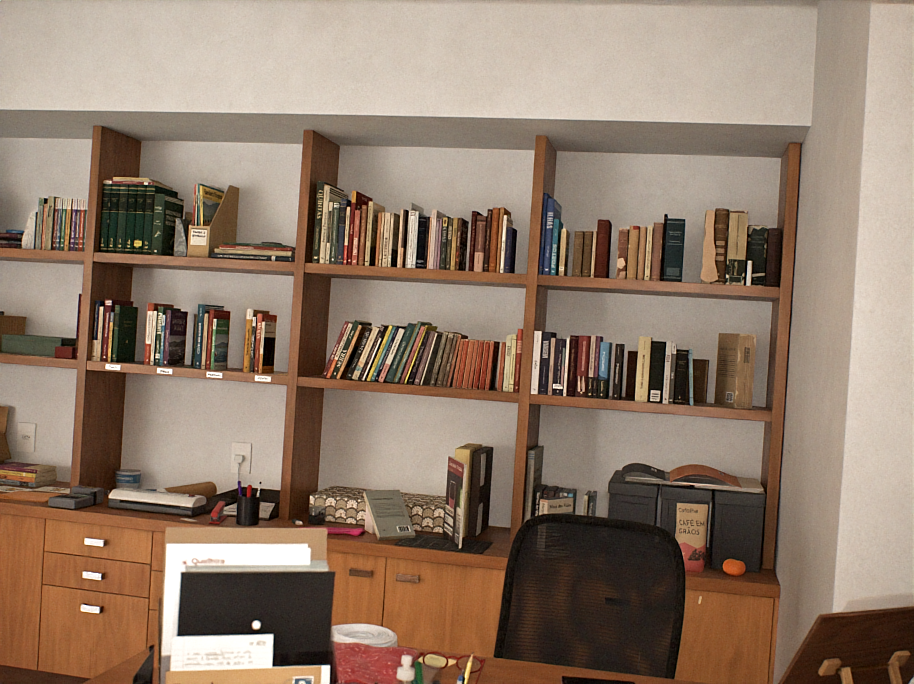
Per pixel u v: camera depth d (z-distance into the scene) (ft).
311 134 12.911
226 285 14.214
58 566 12.681
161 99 12.369
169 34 12.359
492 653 11.608
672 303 13.034
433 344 12.636
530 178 13.405
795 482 10.303
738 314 12.874
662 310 13.057
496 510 13.445
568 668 7.595
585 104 11.373
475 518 12.555
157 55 12.386
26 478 14.049
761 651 11.036
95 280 13.578
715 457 12.909
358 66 11.888
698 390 12.649
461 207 13.579
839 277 8.182
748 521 11.555
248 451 14.093
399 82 11.790
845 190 8.139
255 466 14.102
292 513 13.044
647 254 12.122
